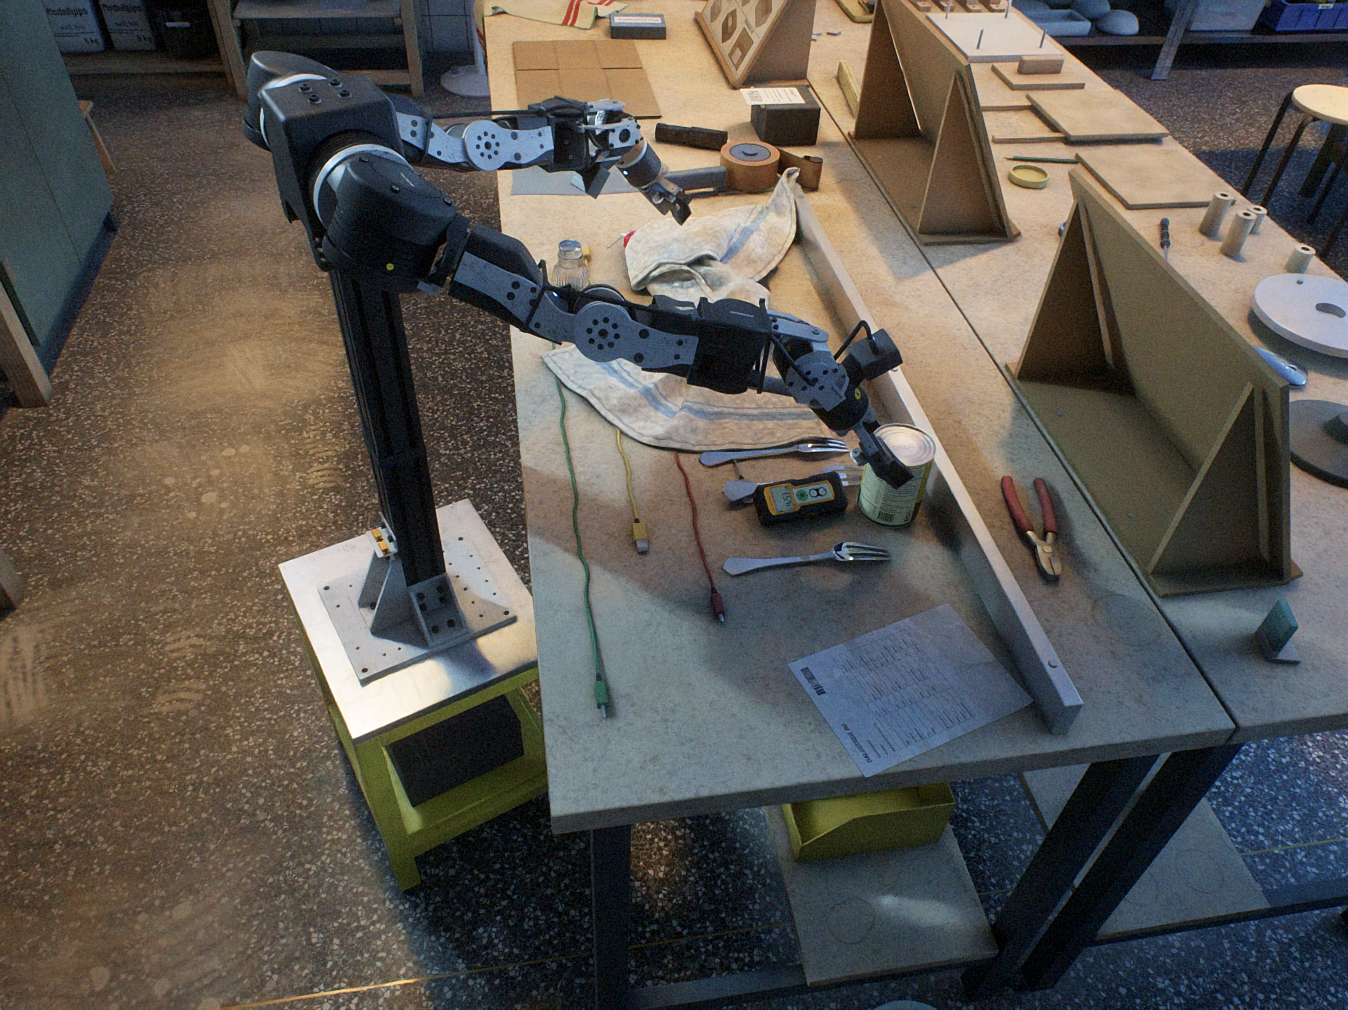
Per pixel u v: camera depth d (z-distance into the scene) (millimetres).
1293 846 1803
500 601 1507
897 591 1132
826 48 2378
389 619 1453
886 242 1712
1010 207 1827
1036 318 1359
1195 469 1292
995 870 1744
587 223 1713
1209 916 1494
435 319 2891
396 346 1183
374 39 4230
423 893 1669
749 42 2166
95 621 2047
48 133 2686
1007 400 1402
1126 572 1170
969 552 1149
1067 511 1241
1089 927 1437
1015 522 1216
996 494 1258
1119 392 1414
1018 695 1034
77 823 1730
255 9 3772
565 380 1380
